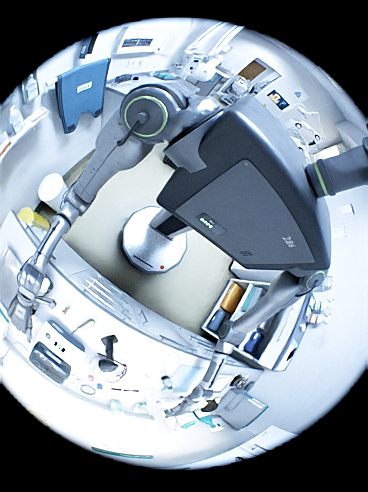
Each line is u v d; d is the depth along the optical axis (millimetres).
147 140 185
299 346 717
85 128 812
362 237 564
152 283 1432
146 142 196
